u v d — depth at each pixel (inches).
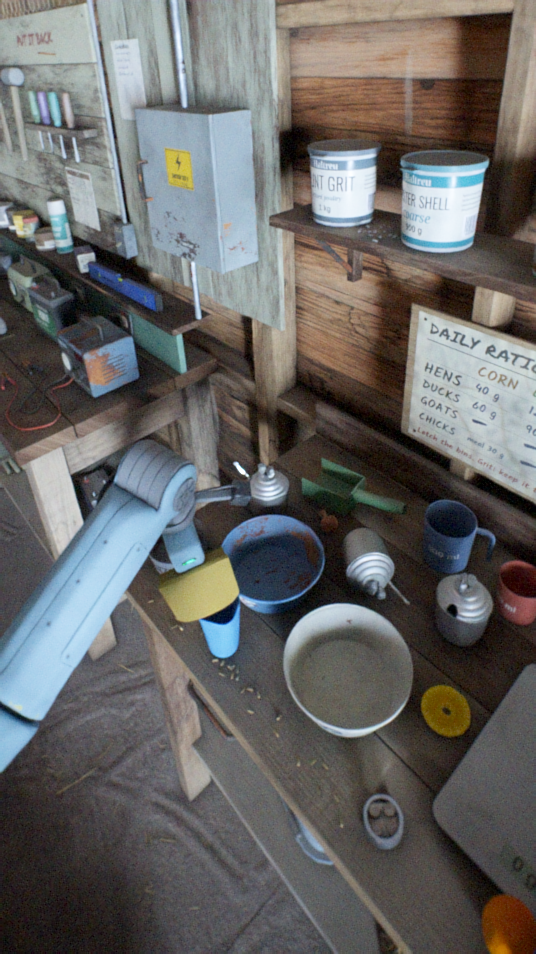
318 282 54.86
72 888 52.20
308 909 43.36
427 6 33.71
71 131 69.51
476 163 30.62
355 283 51.12
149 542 23.44
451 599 34.92
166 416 68.01
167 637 37.57
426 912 25.04
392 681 34.04
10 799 58.78
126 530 22.62
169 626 38.29
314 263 54.36
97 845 55.01
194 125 46.68
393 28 39.58
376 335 51.37
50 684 20.19
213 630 34.41
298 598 37.97
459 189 31.01
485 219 35.66
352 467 51.68
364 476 50.54
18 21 76.56
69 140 77.10
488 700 32.97
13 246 99.08
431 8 33.57
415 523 45.36
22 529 92.61
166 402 67.29
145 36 55.37
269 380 60.97
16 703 19.38
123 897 51.49
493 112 36.26
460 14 32.54
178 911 50.47
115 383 61.60
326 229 37.78
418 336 42.56
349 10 37.88
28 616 20.80
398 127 42.03
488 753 29.68
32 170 92.01
